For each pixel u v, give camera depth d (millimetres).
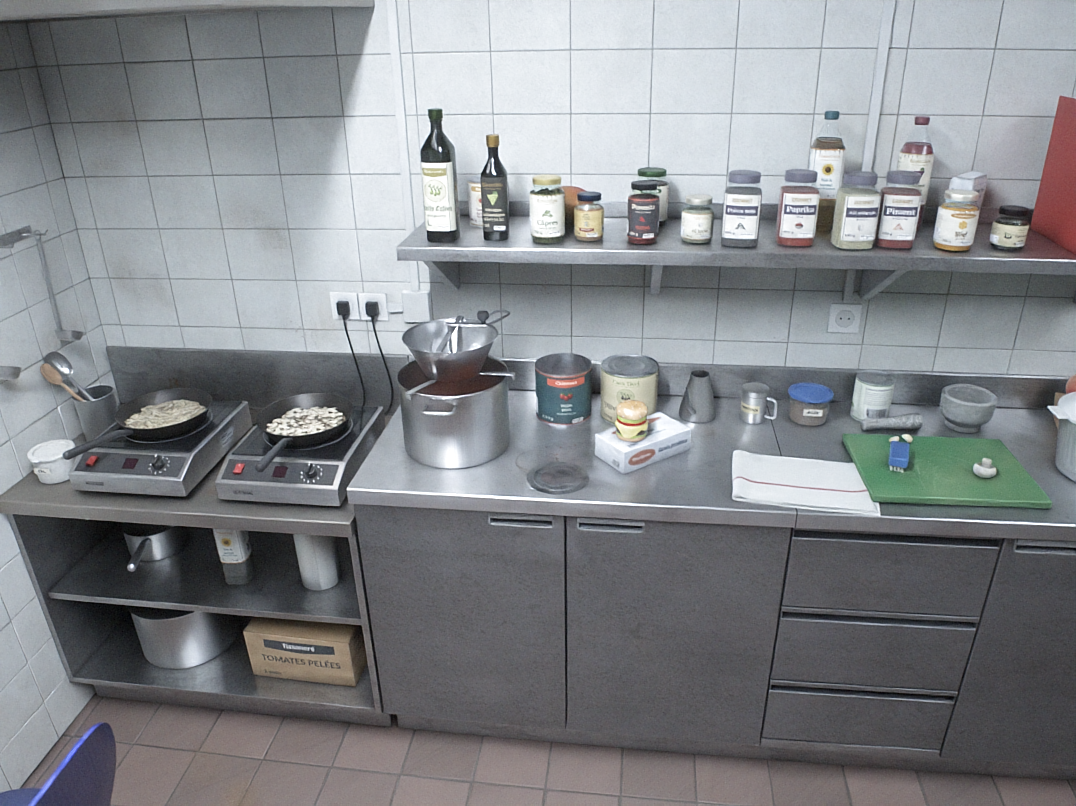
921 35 1882
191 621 2375
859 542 1840
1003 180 1998
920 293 2151
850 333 2222
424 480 1959
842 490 1868
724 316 2248
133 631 2585
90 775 1451
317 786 2222
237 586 2298
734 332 2264
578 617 2040
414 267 2287
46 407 2289
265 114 2165
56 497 2106
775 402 2152
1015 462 1934
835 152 1895
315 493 2017
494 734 2366
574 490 1902
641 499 1864
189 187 2283
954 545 1814
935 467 1918
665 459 2027
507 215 1937
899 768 2226
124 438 2187
